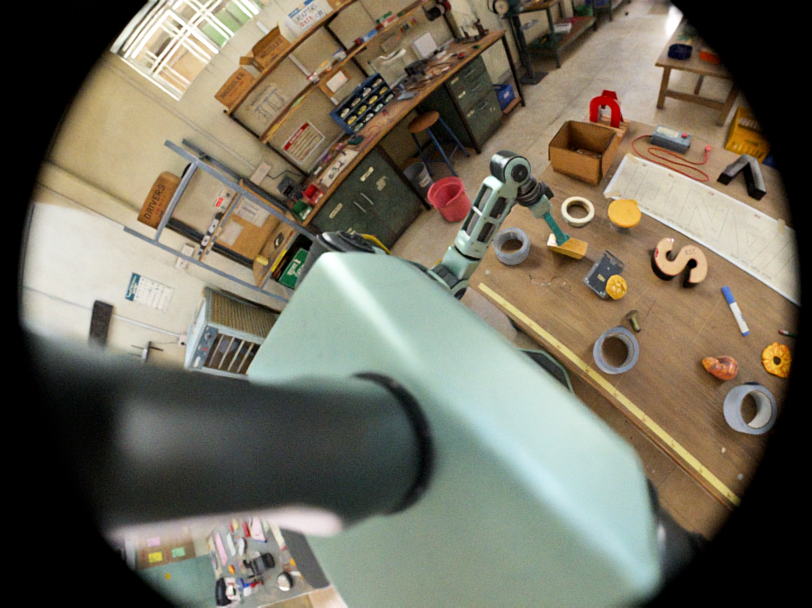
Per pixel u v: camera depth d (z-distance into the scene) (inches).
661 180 19.09
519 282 26.50
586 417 3.57
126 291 49.78
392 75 65.68
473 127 71.84
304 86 54.03
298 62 47.84
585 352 20.07
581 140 25.50
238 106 43.95
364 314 5.69
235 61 38.78
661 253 16.84
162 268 56.12
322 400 2.76
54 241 28.31
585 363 19.71
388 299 5.98
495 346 4.99
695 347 13.64
